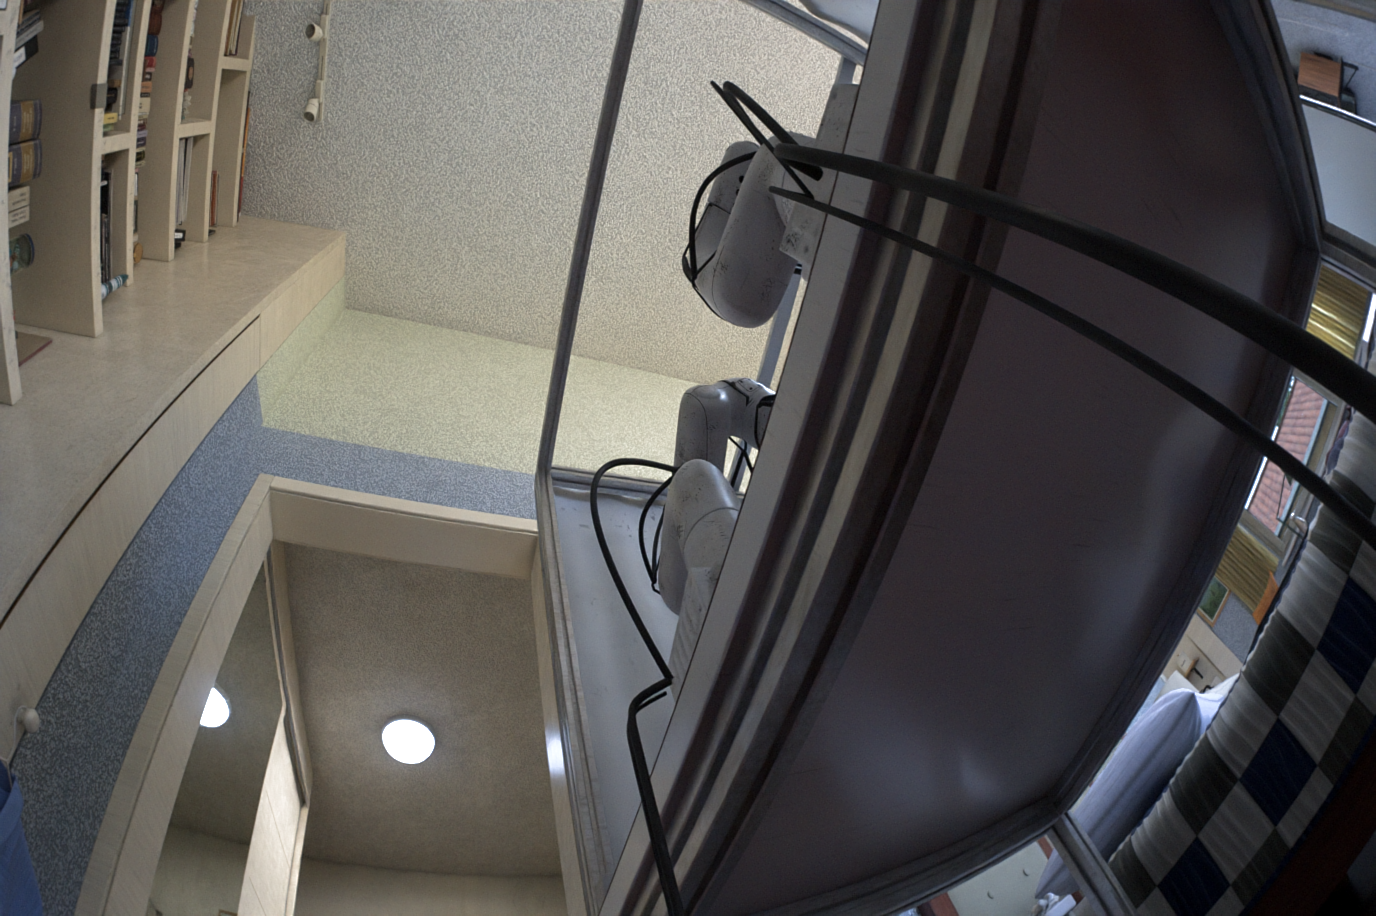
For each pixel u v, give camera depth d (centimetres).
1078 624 47.7
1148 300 32.1
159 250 158.6
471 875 321.7
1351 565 35.4
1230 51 25.4
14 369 71.7
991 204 13.1
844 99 31.5
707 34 232.9
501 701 262.9
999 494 34.2
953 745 48.1
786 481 28.4
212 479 135.3
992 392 30.3
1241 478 48.8
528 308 309.2
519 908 314.3
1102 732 65.5
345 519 161.7
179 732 87.5
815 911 52.8
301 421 186.2
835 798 44.5
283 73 203.0
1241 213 32.8
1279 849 36.3
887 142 22.6
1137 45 23.4
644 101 249.1
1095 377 33.1
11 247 85.2
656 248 299.6
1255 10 19.6
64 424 77.9
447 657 244.0
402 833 289.1
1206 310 7.4
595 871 53.5
